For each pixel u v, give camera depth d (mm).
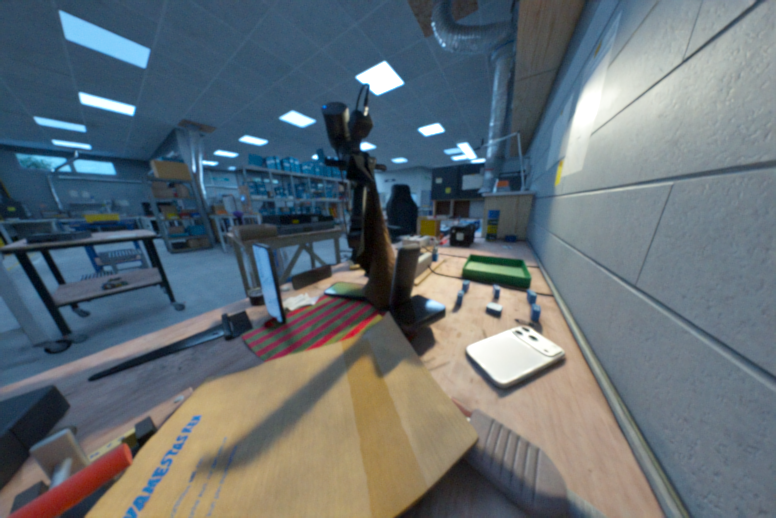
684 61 203
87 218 2547
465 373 258
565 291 436
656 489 145
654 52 250
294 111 3759
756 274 121
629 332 222
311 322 375
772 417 106
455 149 6576
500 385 236
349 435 187
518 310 407
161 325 1600
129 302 2008
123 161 6953
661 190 205
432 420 188
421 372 248
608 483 155
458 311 408
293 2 1763
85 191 6399
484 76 2838
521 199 1103
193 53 2321
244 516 136
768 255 117
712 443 131
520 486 138
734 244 134
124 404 225
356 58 2447
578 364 269
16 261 3758
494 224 1100
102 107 3487
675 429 156
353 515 135
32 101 3269
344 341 317
